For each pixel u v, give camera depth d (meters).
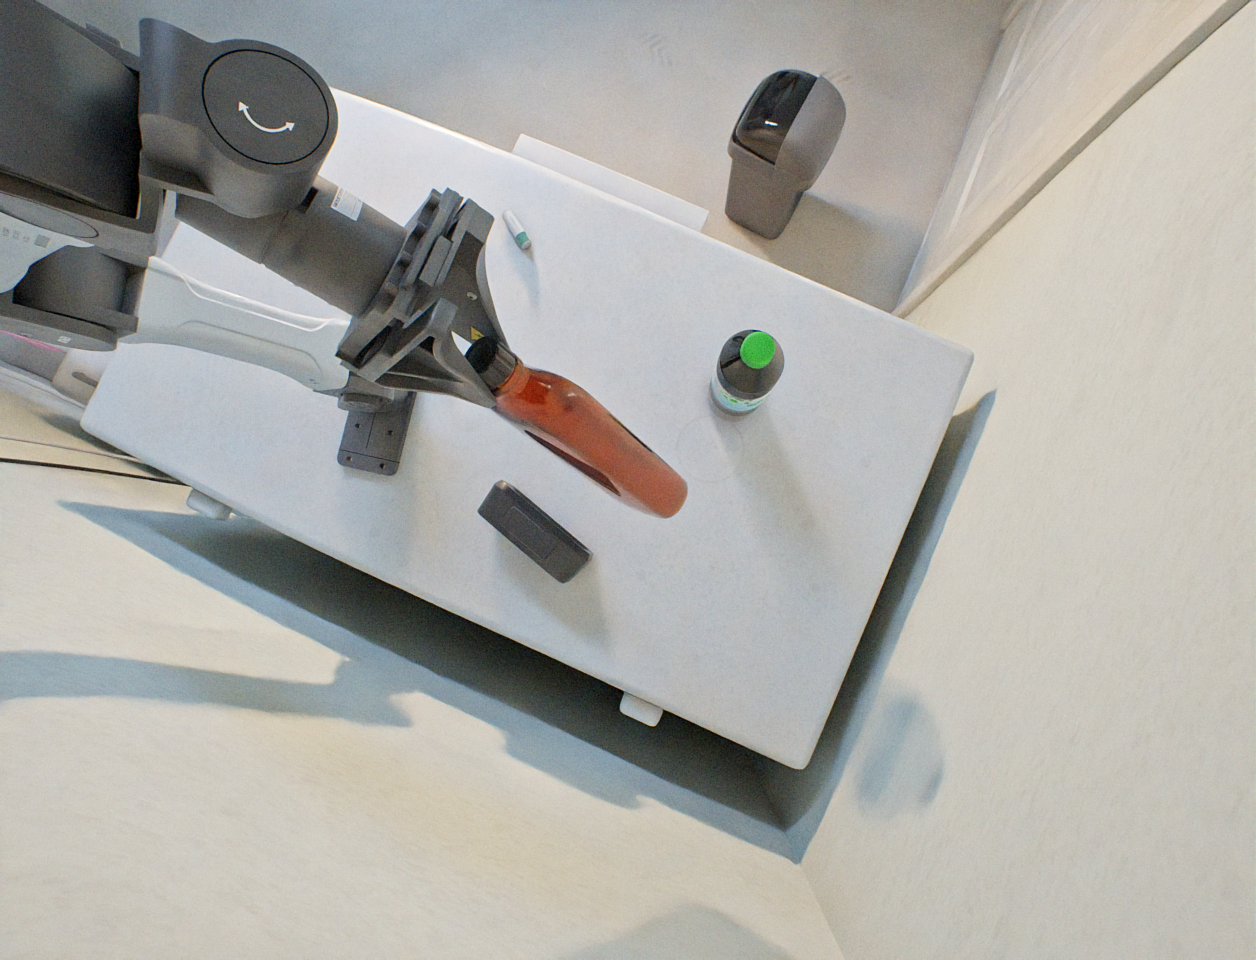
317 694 0.673
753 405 0.725
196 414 0.827
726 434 0.821
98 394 0.831
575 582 0.807
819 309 0.834
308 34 1.785
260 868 0.382
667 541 0.810
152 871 0.345
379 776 0.568
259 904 0.353
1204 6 0.696
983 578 0.669
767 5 1.781
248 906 0.348
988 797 0.502
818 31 1.774
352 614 1.006
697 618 0.802
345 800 0.505
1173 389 0.485
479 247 0.377
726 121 1.751
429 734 0.704
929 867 0.533
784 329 0.832
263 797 0.455
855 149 1.742
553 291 0.838
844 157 1.740
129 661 0.543
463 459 0.820
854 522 0.811
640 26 1.777
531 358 0.831
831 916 0.654
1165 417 0.482
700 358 0.829
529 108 1.757
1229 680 0.341
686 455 0.819
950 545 0.779
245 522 1.271
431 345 0.385
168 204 1.744
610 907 0.523
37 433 1.159
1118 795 0.376
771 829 0.880
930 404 0.822
